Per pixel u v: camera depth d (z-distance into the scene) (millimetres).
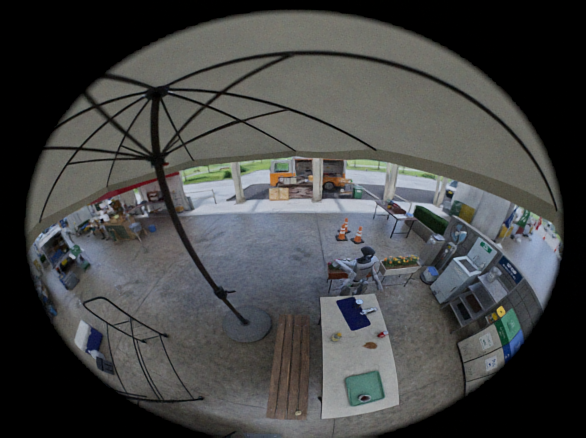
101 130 259
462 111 168
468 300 1110
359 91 341
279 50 156
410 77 155
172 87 326
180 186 5523
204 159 1800
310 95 469
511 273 603
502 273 863
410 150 754
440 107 222
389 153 1002
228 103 644
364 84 285
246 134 1338
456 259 1548
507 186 299
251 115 861
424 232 3416
